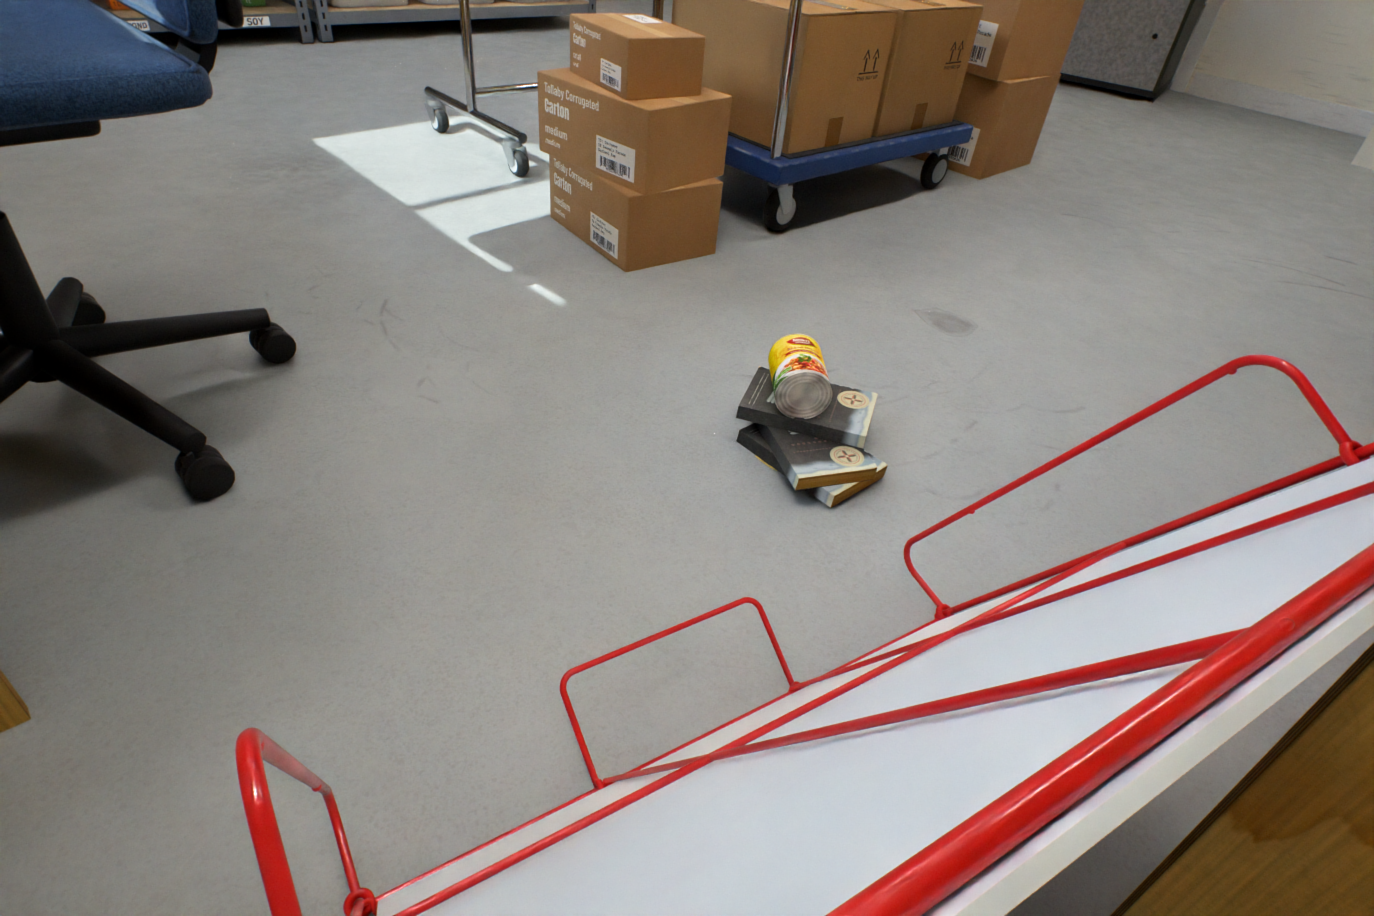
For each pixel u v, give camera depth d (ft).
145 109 2.399
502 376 3.918
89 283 4.284
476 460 3.379
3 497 2.958
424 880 1.884
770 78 5.332
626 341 4.305
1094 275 5.672
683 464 3.487
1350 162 9.135
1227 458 3.924
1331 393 4.571
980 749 0.667
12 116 2.190
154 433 2.961
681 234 5.093
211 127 6.496
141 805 2.107
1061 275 5.615
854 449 3.443
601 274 4.945
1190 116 10.358
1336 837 0.689
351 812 2.142
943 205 6.596
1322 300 5.691
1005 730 0.694
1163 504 3.574
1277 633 0.538
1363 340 5.202
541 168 6.422
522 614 2.736
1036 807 0.420
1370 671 0.622
